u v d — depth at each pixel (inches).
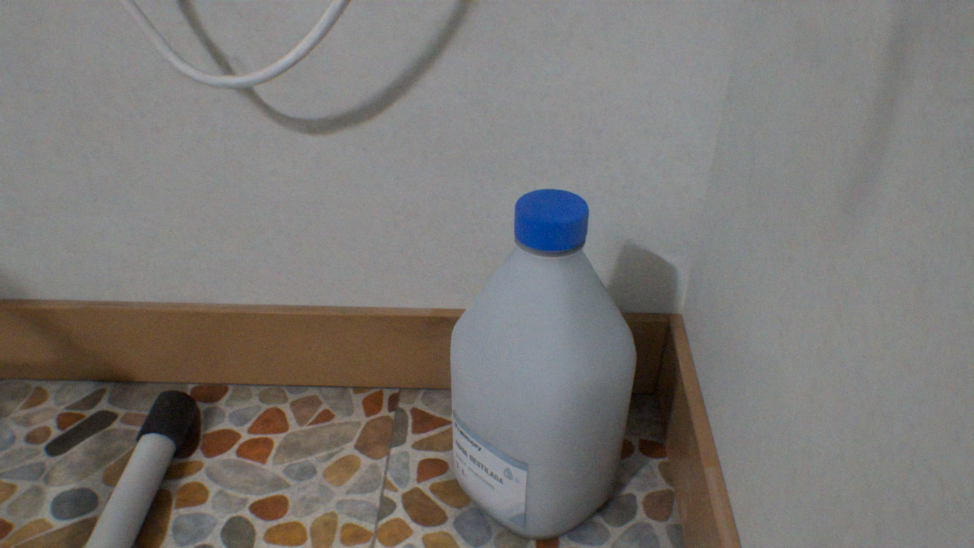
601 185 20.37
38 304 22.91
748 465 16.36
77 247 21.97
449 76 18.68
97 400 23.92
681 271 21.98
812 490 12.97
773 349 15.02
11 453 22.24
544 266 16.36
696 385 20.49
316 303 22.99
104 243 21.87
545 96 18.93
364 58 18.46
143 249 21.96
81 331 23.35
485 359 17.37
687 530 19.74
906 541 9.94
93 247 21.96
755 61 16.58
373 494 21.23
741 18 17.67
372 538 20.13
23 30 18.25
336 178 20.43
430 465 22.04
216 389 24.35
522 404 17.07
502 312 16.98
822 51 13.03
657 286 22.32
